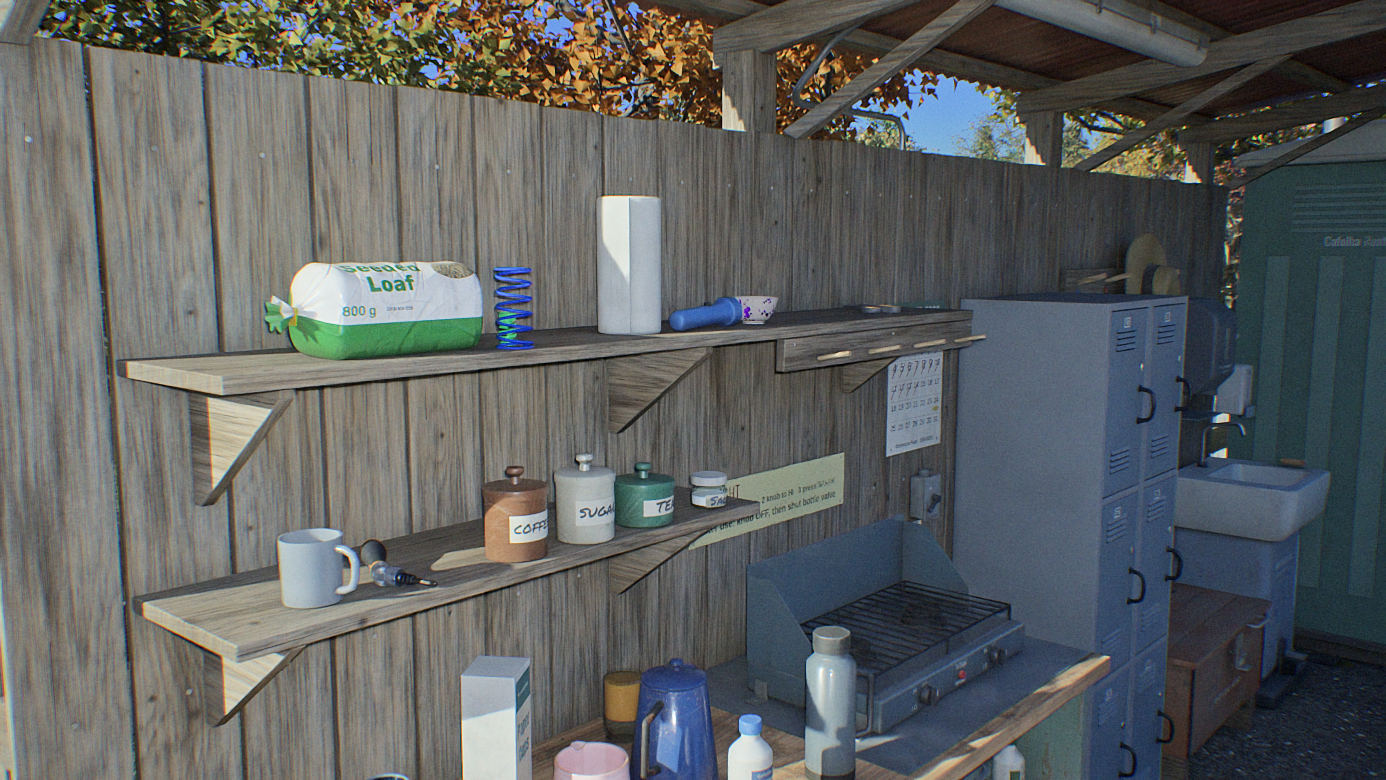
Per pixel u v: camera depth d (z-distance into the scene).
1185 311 3.321
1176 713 3.561
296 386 1.353
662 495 1.877
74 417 1.443
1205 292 4.746
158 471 1.529
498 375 1.950
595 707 2.206
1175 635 3.736
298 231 1.649
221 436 1.493
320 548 1.454
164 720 1.567
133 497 1.508
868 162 2.753
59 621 1.453
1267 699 4.320
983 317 3.118
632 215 1.861
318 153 1.660
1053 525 3.045
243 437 1.453
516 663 1.756
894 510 2.999
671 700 1.858
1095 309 2.908
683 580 2.373
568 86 8.919
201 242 1.544
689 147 2.265
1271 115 4.639
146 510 1.522
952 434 3.201
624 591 2.195
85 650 1.480
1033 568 3.096
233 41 5.916
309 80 1.642
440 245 1.836
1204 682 3.630
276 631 1.377
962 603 2.516
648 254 1.881
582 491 1.758
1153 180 4.185
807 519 2.697
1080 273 3.707
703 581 2.423
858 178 2.727
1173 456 3.358
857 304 2.774
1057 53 3.415
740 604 2.528
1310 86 4.466
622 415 2.131
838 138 10.582
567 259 2.045
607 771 1.887
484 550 1.739
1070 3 2.502
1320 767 3.860
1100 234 3.862
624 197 1.857
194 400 1.534
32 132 1.380
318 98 1.653
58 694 1.461
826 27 2.376
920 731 2.116
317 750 1.751
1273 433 4.916
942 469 3.177
